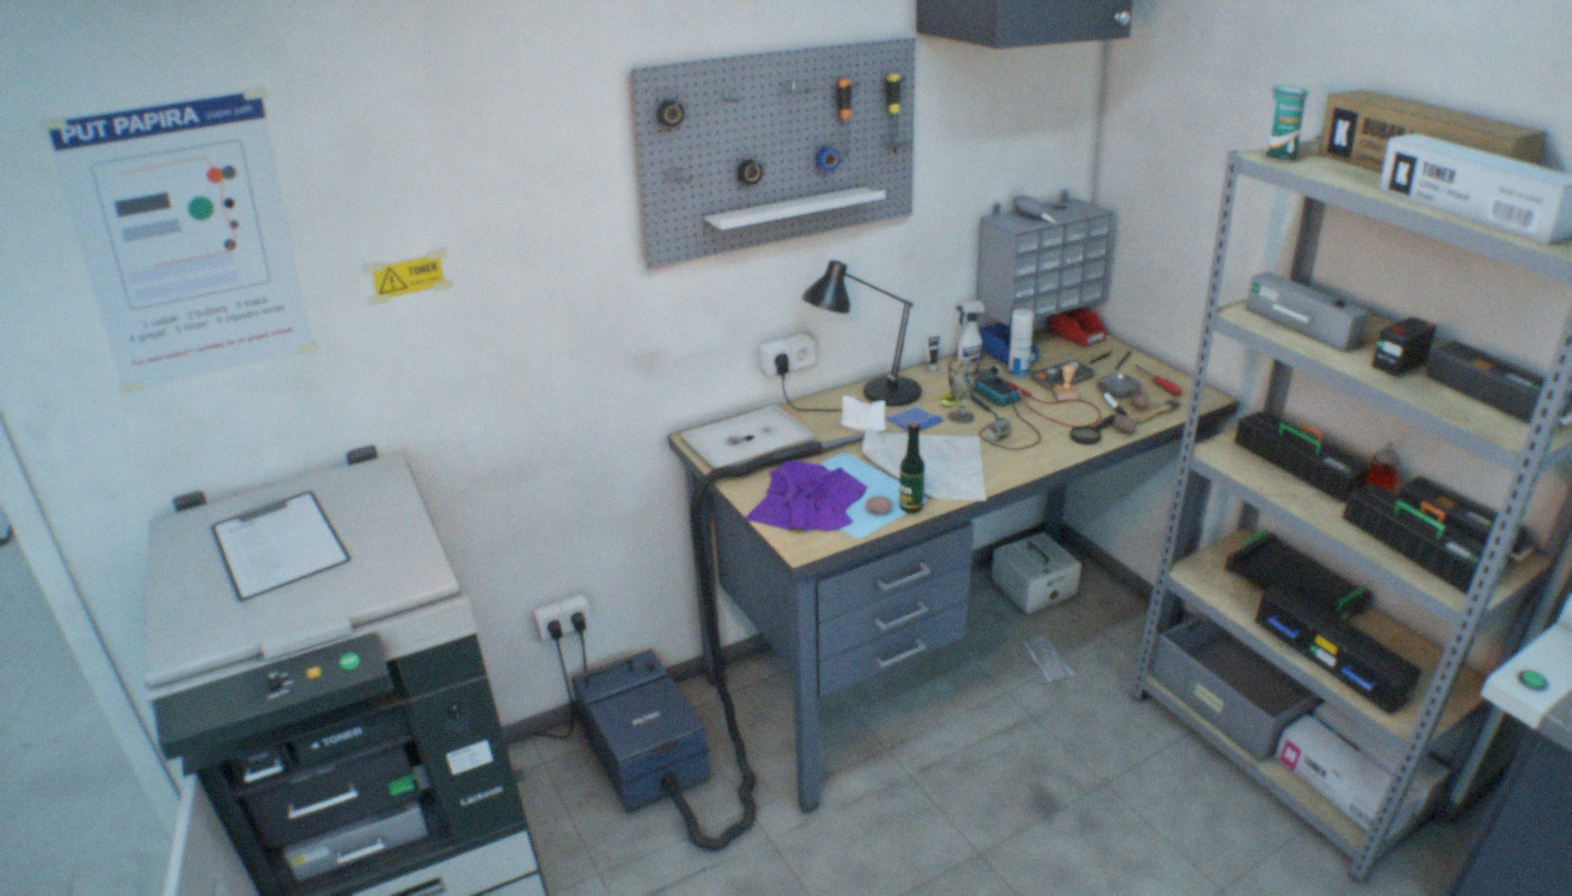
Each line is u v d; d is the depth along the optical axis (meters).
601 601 2.947
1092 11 2.531
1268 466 2.590
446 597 1.863
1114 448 2.710
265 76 1.959
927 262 3.042
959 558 2.611
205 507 2.090
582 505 2.782
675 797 2.698
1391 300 2.421
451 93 2.170
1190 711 2.900
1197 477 3.050
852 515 2.458
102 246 1.920
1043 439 2.761
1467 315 2.248
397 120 2.135
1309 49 2.436
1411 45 2.194
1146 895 2.456
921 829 2.686
